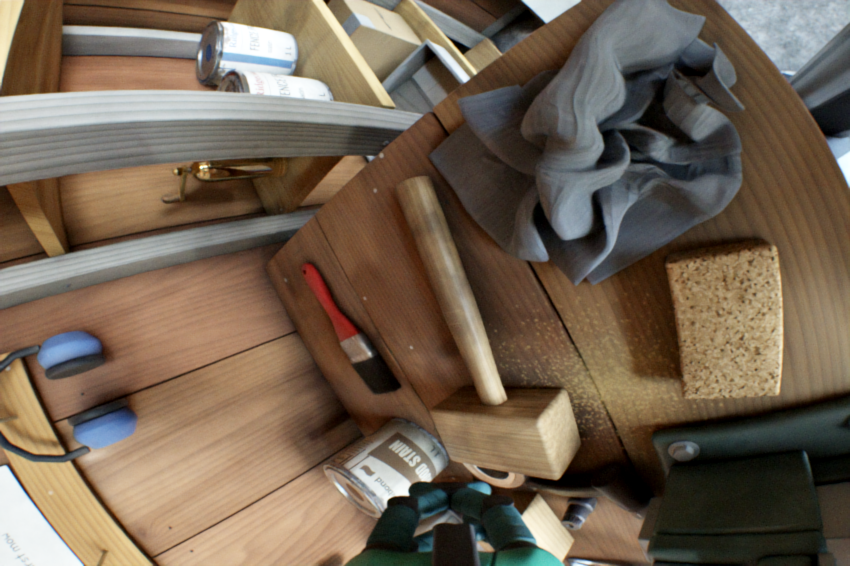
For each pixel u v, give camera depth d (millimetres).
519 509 296
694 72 136
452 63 634
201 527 292
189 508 298
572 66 121
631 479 219
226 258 506
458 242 282
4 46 94
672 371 200
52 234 244
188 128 198
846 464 103
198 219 495
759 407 163
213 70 344
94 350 265
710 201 146
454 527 93
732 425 167
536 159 188
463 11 853
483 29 980
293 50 403
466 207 256
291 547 348
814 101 367
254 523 340
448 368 336
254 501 360
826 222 120
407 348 366
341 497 442
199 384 397
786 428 138
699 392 166
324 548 375
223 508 327
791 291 141
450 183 264
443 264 261
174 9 458
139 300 386
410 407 402
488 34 1021
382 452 355
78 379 286
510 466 241
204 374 408
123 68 458
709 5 118
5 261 260
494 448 248
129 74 466
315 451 459
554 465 216
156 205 450
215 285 476
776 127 124
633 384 221
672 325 194
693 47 132
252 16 463
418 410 394
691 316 161
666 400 207
